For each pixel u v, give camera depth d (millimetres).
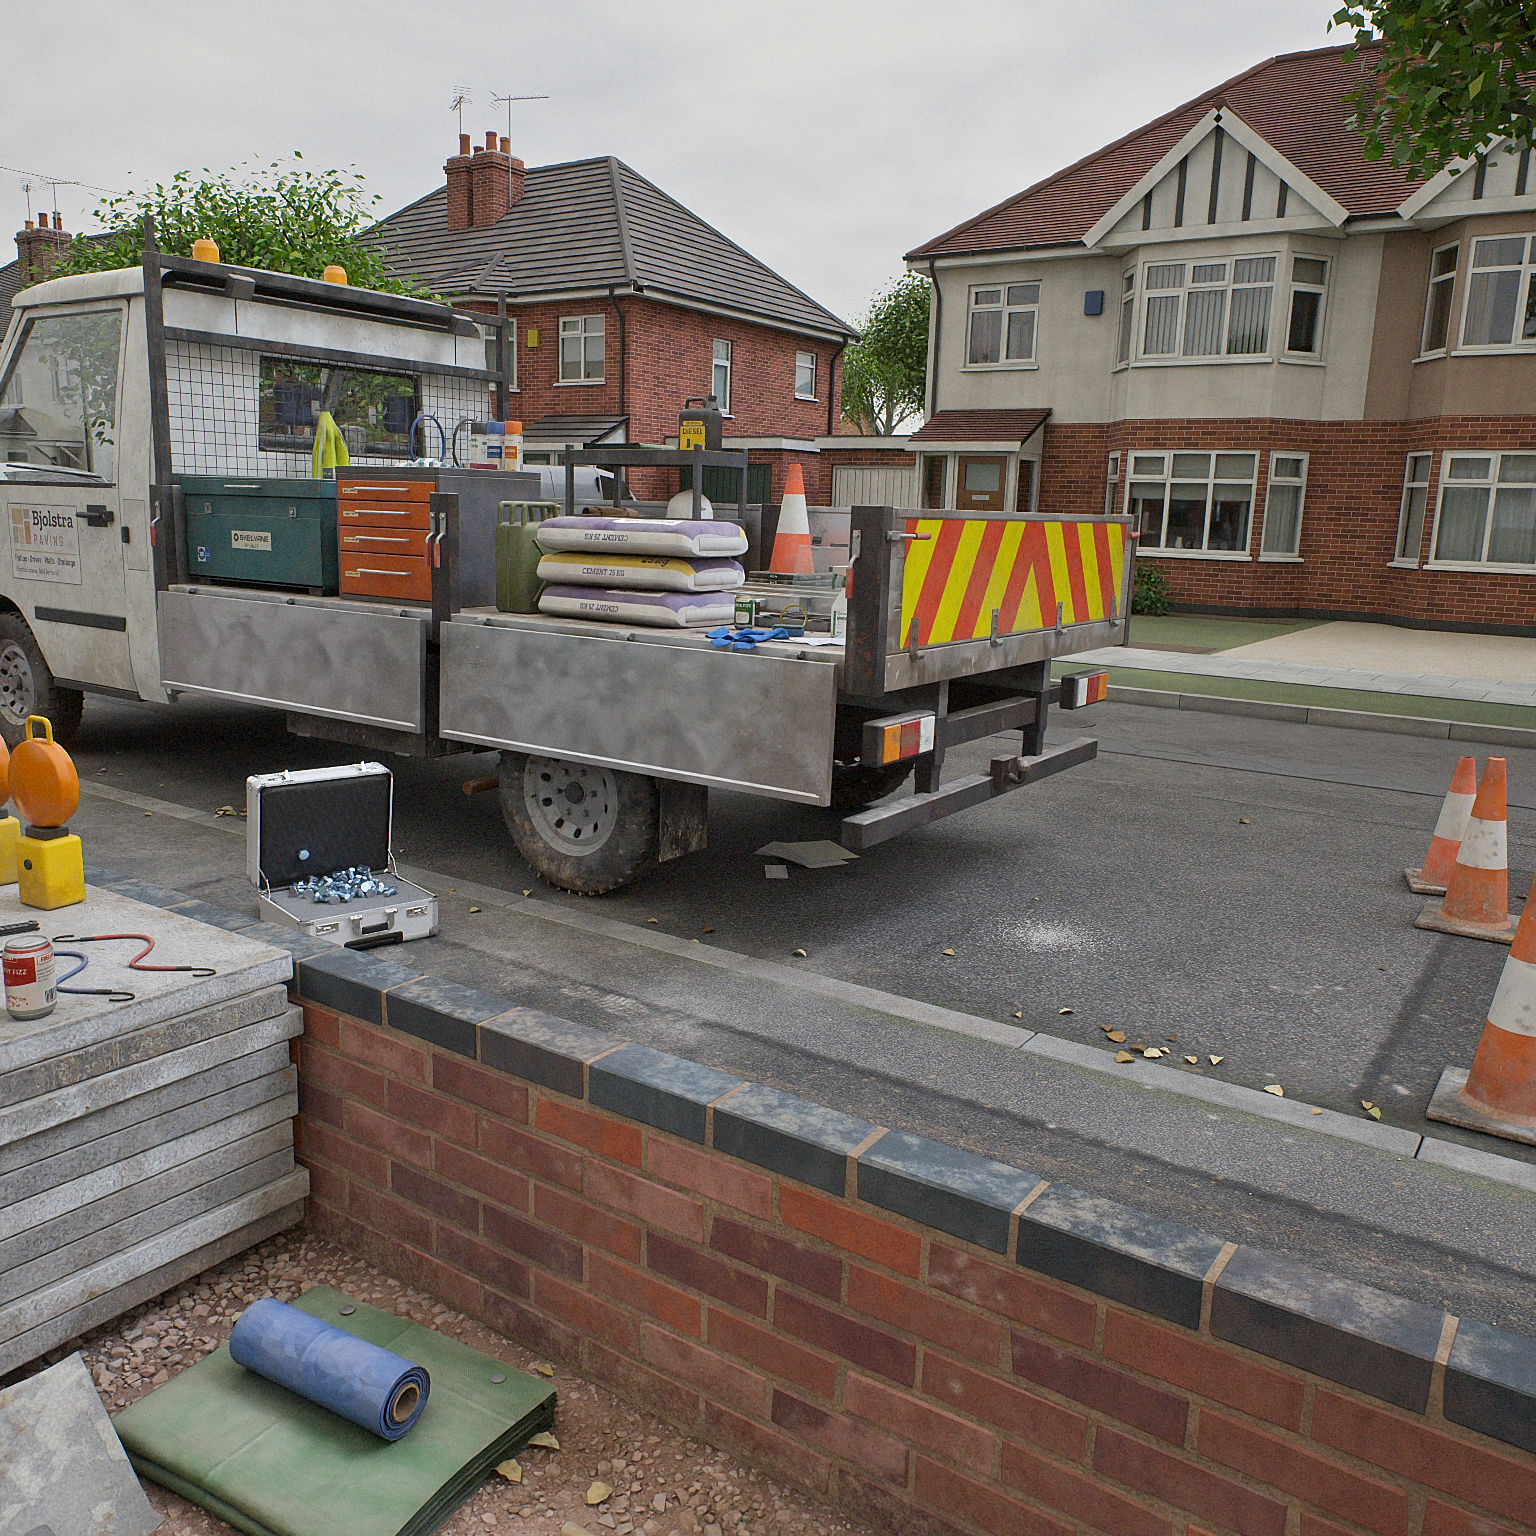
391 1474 1712
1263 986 3774
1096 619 4900
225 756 6576
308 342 5939
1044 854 5167
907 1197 1603
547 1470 1805
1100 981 3772
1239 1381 1392
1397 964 4000
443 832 5216
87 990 2007
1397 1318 1339
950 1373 1604
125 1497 1687
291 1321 1868
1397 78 7602
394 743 4800
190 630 5278
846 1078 3079
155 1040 2020
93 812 5367
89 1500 1686
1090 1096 3025
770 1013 3458
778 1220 1731
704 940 4021
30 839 2390
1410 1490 1310
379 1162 2211
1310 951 4095
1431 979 3877
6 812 2531
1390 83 9807
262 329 5740
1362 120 9914
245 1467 1715
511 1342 2077
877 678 3553
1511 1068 2911
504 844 5064
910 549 3614
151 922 2349
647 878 4665
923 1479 1653
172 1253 2092
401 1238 2215
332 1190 2305
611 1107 1873
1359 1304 1362
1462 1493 1278
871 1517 1711
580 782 4392
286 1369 1821
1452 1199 2613
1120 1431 1486
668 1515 1737
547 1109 1954
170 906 2546
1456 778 4768
